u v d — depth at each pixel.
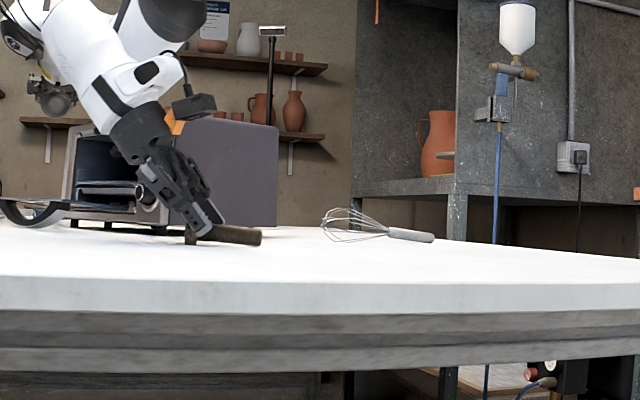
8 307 0.413
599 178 1.957
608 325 0.558
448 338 0.523
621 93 1.977
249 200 1.180
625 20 1.980
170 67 0.818
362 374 2.833
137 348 0.453
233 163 1.155
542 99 1.899
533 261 0.801
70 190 1.297
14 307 0.414
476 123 1.842
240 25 3.614
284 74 3.684
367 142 2.699
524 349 0.533
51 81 1.381
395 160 2.732
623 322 0.562
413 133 2.750
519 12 1.699
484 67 1.847
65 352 0.434
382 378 2.810
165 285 0.442
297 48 3.700
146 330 0.449
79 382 2.115
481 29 1.843
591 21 1.944
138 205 1.102
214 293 0.452
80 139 1.304
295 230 1.798
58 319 0.432
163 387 2.185
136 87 0.815
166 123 0.836
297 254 0.759
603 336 0.567
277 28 2.258
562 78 1.917
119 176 1.370
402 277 0.522
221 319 0.463
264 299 0.462
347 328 0.490
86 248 0.689
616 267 0.736
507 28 1.714
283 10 3.675
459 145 1.830
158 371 0.452
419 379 2.157
